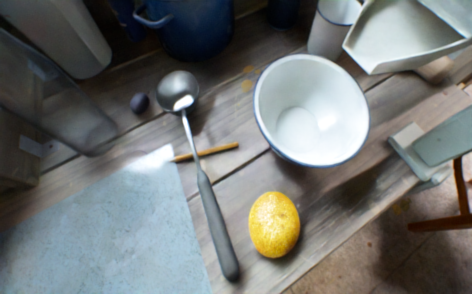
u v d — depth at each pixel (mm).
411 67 215
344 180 281
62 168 300
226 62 390
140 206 271
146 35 426
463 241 946
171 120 333
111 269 239
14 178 257
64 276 237
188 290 227
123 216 265
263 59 391
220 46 386
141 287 230
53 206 274
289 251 244
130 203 273
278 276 232
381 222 992
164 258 242
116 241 252
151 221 262
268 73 284
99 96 361
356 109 262
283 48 404
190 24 322
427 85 352
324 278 896
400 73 366
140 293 227
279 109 327
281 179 284
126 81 375
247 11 462
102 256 245
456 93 342
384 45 234
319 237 249
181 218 262
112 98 358
